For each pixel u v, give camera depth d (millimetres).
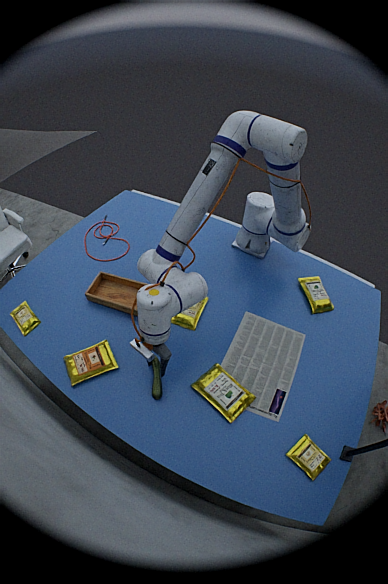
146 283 1170
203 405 865
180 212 794
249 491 640
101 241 1442
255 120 634
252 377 936
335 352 993
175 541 285
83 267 1303
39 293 1180
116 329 1067
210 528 487
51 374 908
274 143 620
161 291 731
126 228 1521
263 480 664
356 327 1075
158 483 1027
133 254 1370
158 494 718
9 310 1100
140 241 1441
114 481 558
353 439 722
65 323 1074
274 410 843
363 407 808
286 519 1044
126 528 256
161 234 1484
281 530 802
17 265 2515
